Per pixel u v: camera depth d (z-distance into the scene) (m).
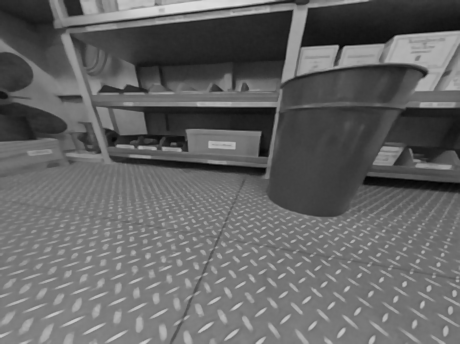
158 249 0.331
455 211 0.531
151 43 0.771
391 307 0.235
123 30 0.671
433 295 0.254
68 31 0.703
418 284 0.272
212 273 0.281
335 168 0.389
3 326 0.200
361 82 0.301
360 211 0.512
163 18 0.608
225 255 0.321
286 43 0.734
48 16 1.032
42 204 0.496
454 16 0.533
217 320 0.213
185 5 0.567
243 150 0.843
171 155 0.878
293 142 0.417
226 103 0.696
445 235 0.405
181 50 0.834
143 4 0.622
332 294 0.251
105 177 0.758
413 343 0.196
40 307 0.222
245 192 0.633
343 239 0.378
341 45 0.737
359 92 0.309
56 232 0.373
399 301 0.244
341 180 0.404
